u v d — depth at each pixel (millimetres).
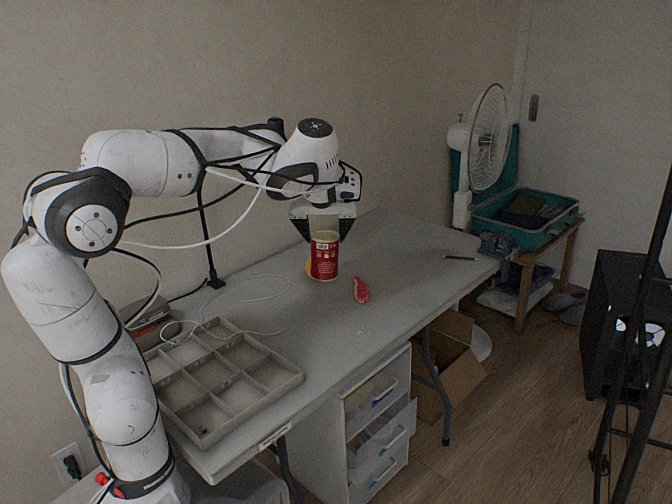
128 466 928
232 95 1458
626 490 1149
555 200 2603
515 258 2331
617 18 2225
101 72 1185
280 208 1724
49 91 1119
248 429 1042
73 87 1151
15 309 1204
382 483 1712
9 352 1223
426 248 1729
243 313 1424
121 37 1194
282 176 949
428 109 2171
